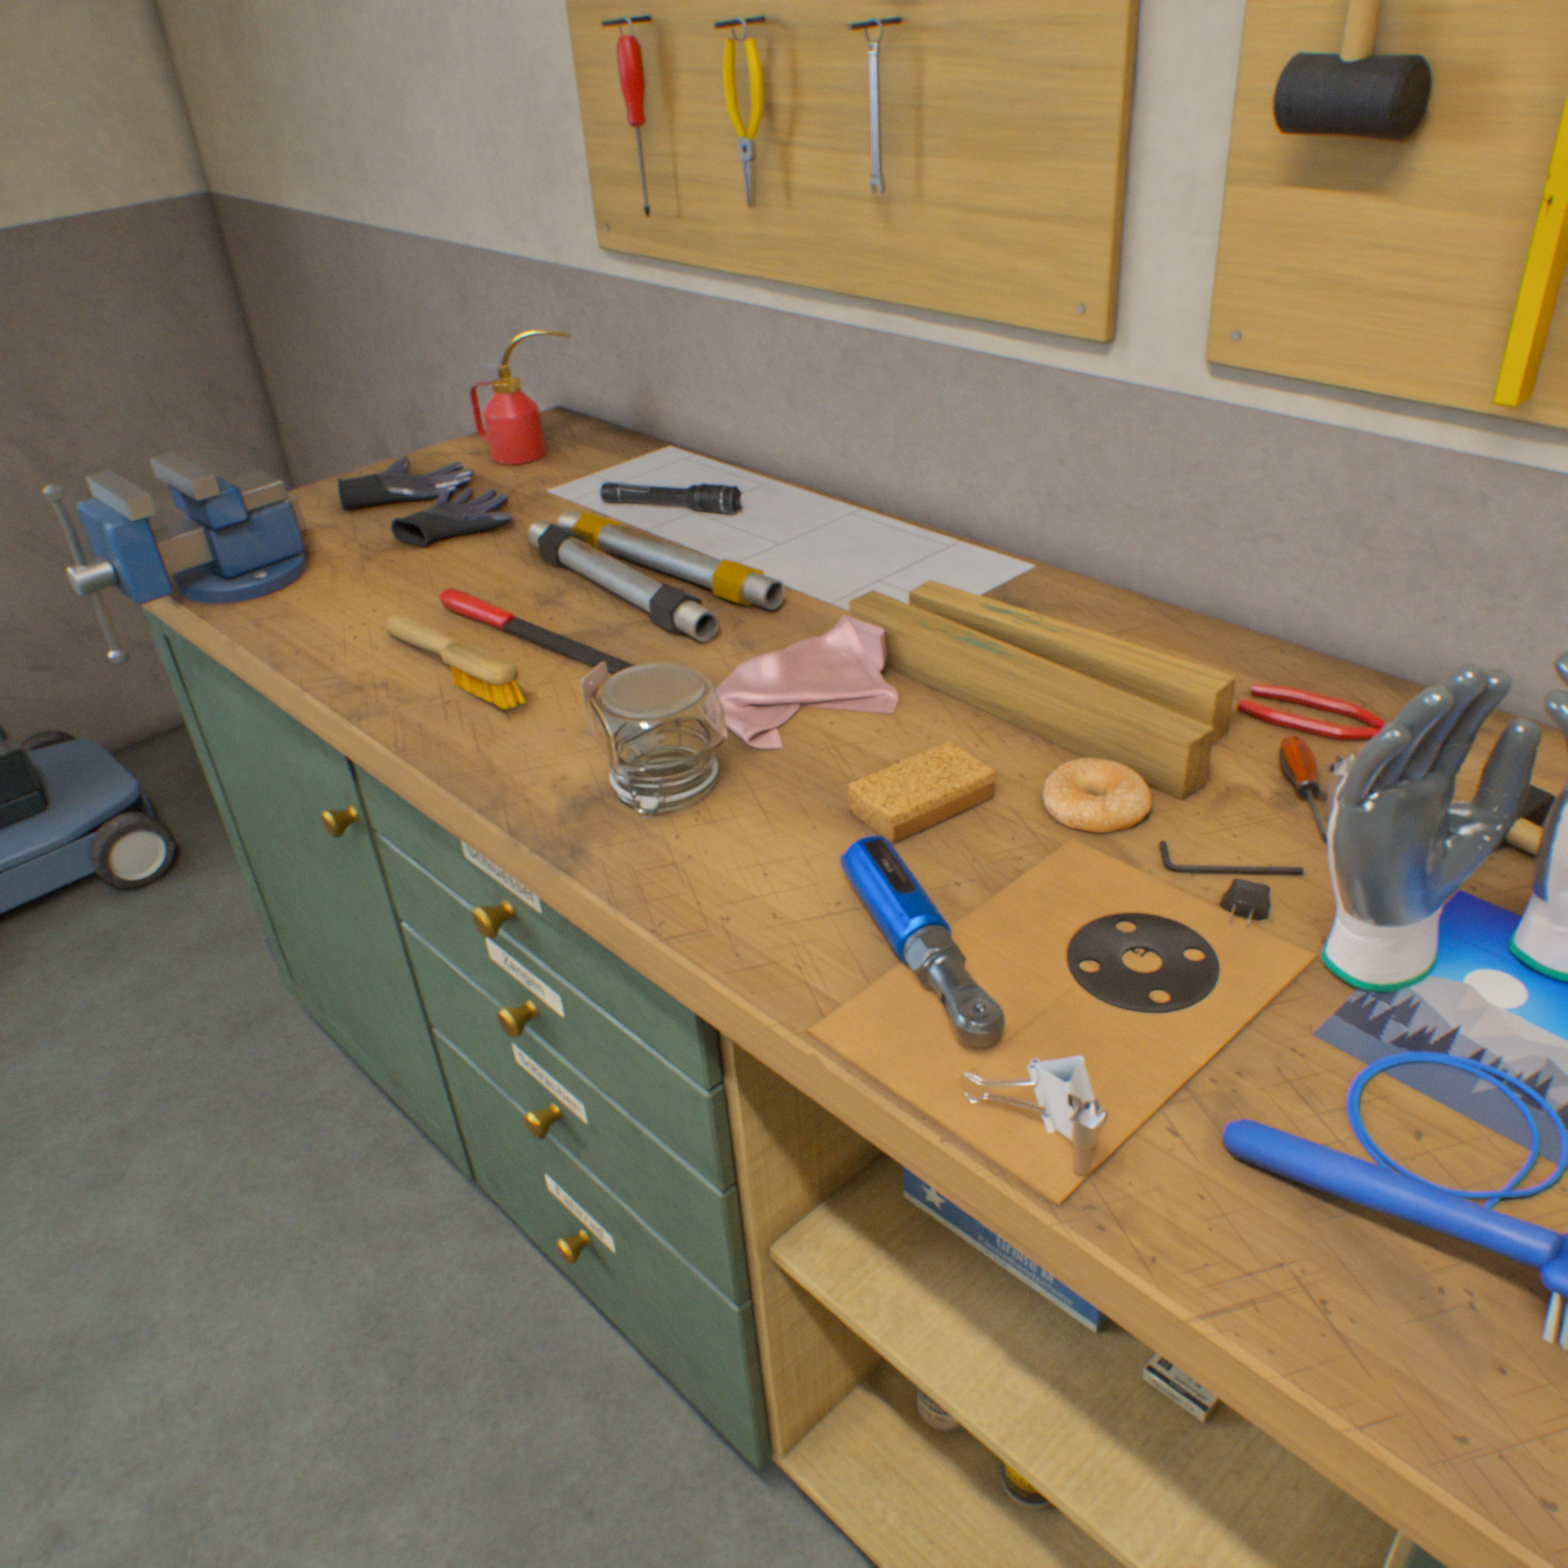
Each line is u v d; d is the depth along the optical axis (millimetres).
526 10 1752
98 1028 2249
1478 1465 632
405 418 2511
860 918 998
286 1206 1908
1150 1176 784
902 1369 1140
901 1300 1184
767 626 1412
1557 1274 659
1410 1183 718
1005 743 1190
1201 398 1274
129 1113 2080
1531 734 794
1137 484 1369
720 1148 1144
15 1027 2264
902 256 1443
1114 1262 738
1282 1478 1032
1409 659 1233
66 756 2722
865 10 1341
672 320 1805
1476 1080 829
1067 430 1404
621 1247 1450
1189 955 937
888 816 1060
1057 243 1295
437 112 2003
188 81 2571
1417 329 1083
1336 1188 739
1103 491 1404
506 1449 1584
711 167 1598
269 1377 1683
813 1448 1441
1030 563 1503
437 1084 1709
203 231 2742
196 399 2858
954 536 1579
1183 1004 892
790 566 1534
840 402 1636
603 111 1697
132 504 1429
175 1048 2196
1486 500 1120
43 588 2789
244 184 2587
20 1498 1570
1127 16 1149
